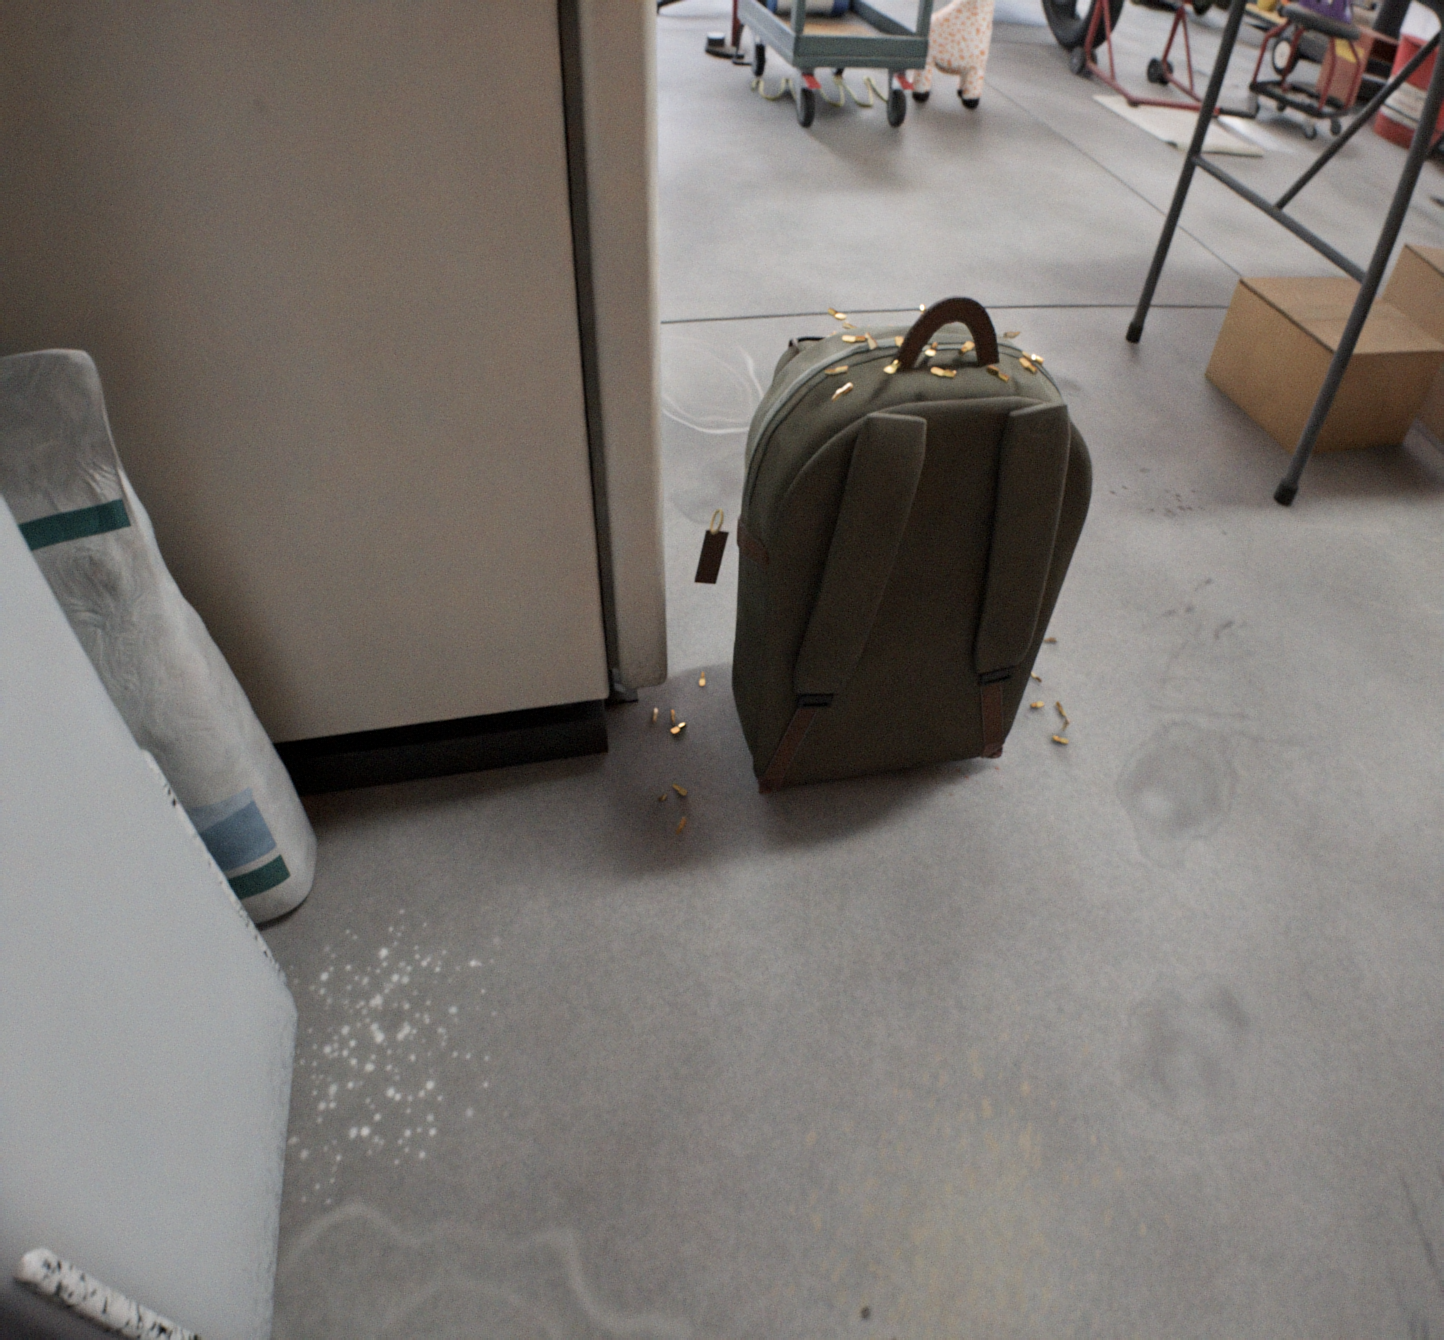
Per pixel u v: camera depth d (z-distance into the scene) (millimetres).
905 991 785
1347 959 818
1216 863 888
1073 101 2943
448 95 504
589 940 802
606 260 595
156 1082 481
